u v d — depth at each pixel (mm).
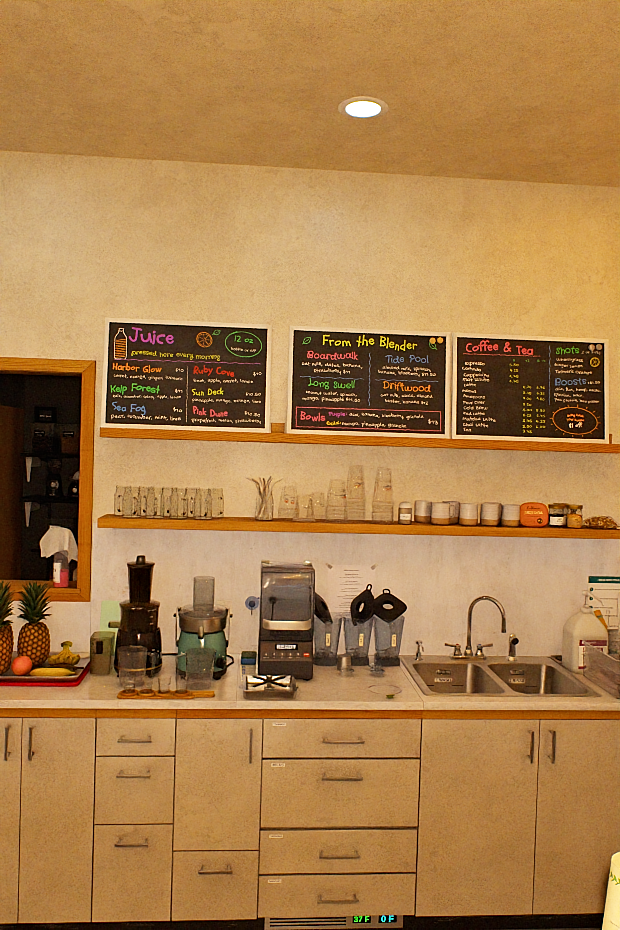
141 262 3303
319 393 3339
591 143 2981
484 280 3421
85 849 2739
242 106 2750
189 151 3190
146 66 2478
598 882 2891
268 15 2162
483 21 2159
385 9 2115
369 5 2098
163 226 3306
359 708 2781
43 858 2728
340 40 2283
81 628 3316
